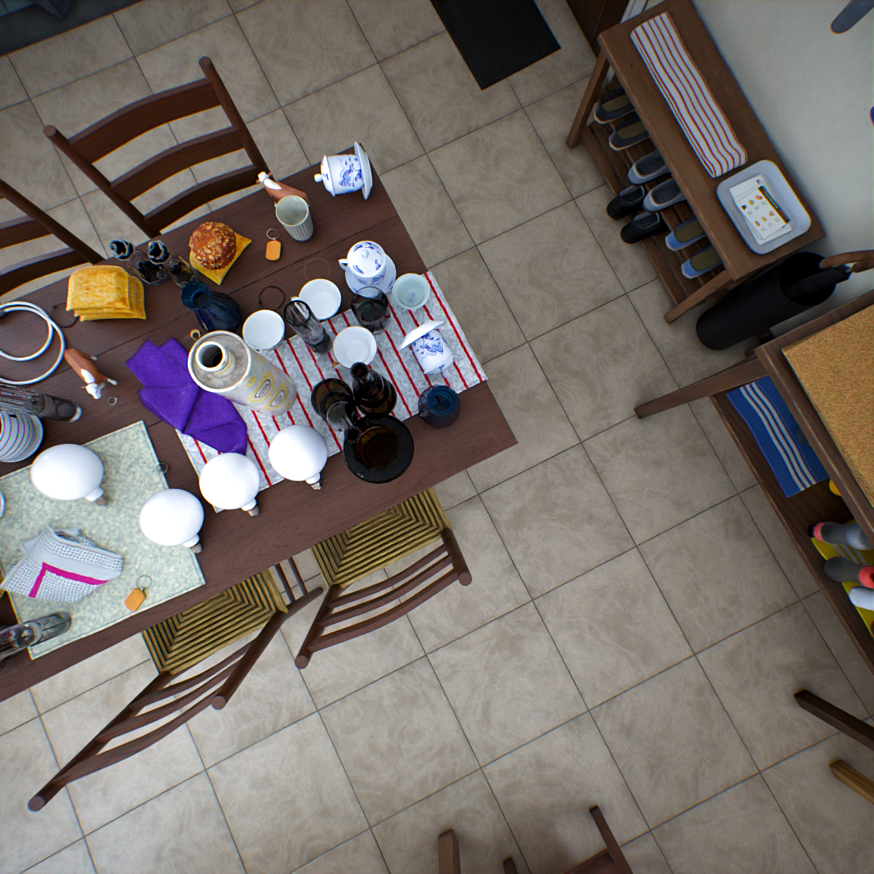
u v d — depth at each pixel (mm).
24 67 2045
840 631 1824
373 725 1791
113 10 2070
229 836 1755
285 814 1762
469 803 1764
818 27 1305
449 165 2007
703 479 1879
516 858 1747
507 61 2045
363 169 1091
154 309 1172
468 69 2048
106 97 2035
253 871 1744
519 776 1773
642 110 1534
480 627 1827
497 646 1818
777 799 1767
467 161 2008
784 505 1452
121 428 1144
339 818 1760
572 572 1845
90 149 1116
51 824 1762
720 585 1840
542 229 1979
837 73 1307
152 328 1168
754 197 1494
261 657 1815
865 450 1071
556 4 2075
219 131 1217
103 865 1749
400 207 1989
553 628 1825
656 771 1775
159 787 1772
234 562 1113
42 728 1793
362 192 1201
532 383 1917
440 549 1234
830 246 1511
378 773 1775
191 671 1810
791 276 1611
